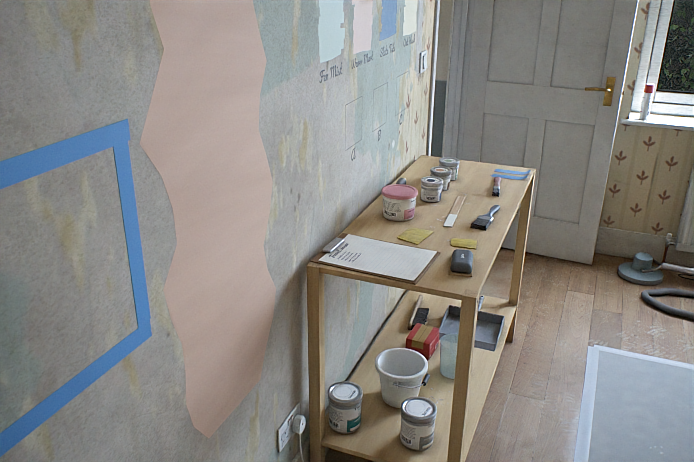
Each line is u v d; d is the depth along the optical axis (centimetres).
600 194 365.5
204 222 142.3
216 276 150.6
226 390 163.8
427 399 216.1
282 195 175.8
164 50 120.7
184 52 126.3
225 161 146.3
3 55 89.3
